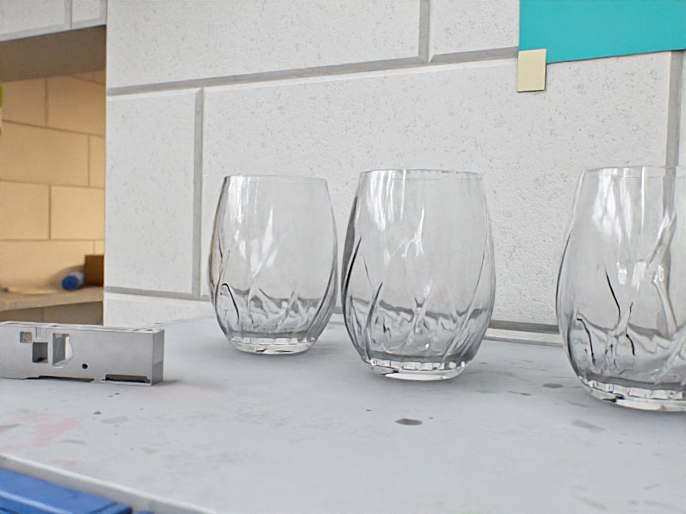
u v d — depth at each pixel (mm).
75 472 270
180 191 809
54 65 1102
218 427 335
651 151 568
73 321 3178
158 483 260
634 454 310
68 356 501
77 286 2892
